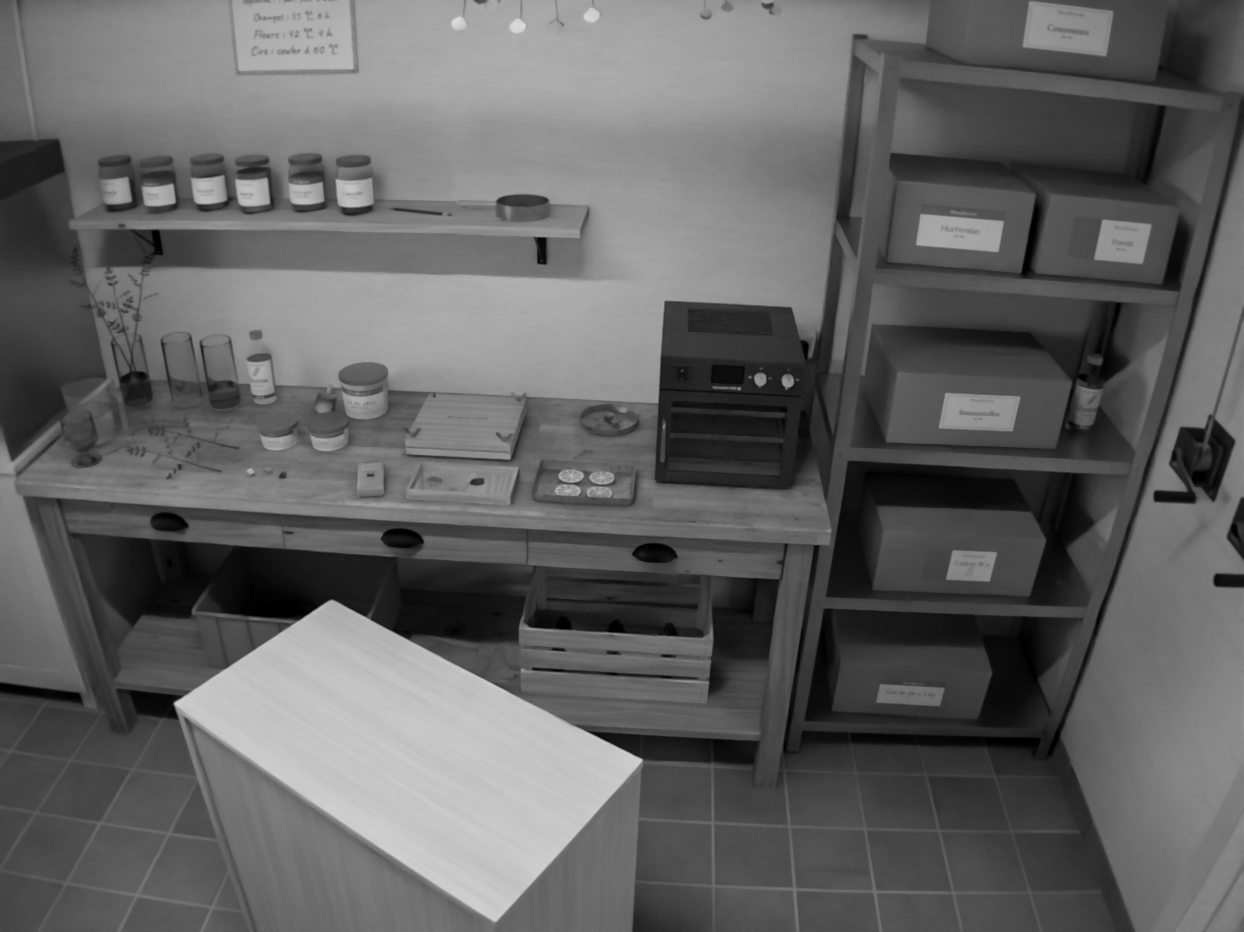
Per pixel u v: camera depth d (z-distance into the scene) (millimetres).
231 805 1833
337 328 2666
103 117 2409
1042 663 2872
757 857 2416
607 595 2858
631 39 2260
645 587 2836
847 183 2379
